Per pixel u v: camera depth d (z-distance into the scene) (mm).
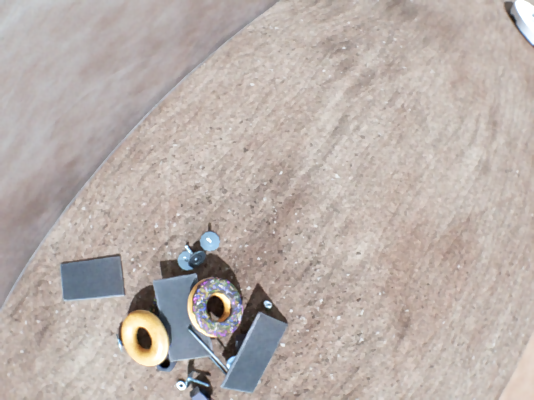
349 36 800
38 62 368
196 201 656
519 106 765
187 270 614
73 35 393
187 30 630
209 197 659
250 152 689
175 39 618
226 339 580
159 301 553
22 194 495
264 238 638
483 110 748
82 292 587
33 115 423
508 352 559
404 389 549
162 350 506
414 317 595
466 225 650
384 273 621
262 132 703
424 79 766
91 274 599
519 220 656
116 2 418
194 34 660
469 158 700
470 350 568
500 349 563
